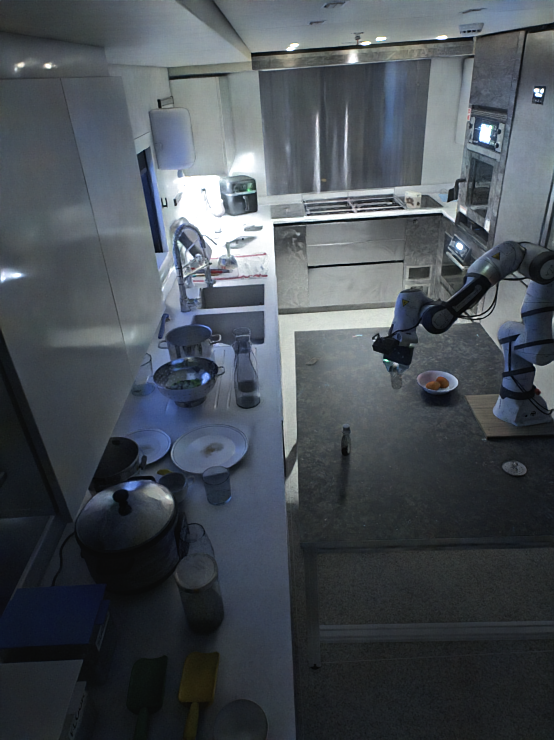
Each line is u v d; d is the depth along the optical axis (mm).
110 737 1019
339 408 2248
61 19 682
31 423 722
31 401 713
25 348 706
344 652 2064
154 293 1450
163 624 1224
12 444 739
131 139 1311
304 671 2008
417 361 2558
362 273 4743
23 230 721
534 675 1941
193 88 3645
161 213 3132
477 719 1825
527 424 2039
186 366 2135
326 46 3440
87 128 999
